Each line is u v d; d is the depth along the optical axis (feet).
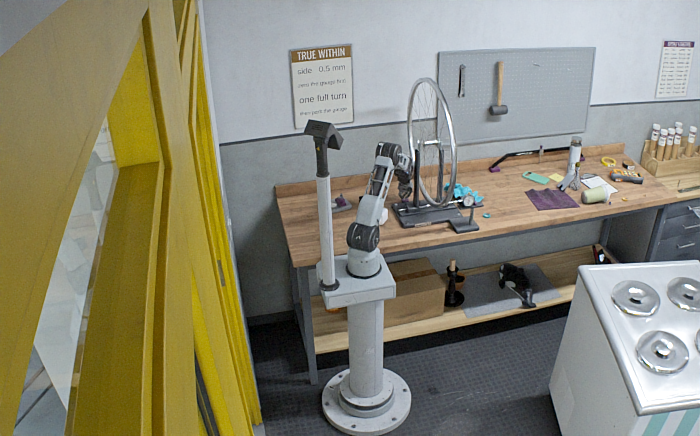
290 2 8.975
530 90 10.669
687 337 7.032
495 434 9.479
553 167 11.372
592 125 11.457
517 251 12.726
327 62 9.610
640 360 6.763
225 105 9.632
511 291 11.726
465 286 11.946
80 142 0.876
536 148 11.438
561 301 11.398
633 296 7.751
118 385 1.216
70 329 2.826
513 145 11.281
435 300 10.982
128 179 2.056
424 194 9.922
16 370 0.555
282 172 10.507
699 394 6.137
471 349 11.315
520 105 10.792
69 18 0.841
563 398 9.084
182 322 1.880
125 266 1.601
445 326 10.979
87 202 2.500
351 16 9.312
